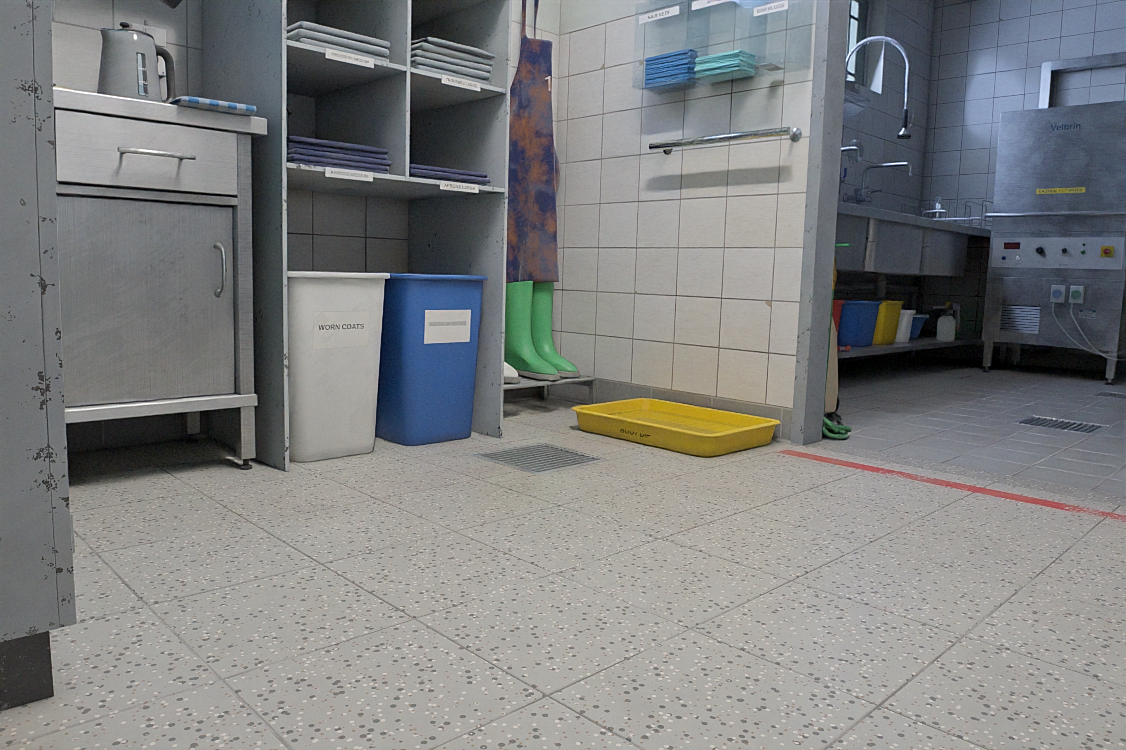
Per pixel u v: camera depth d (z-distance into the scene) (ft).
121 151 5.686
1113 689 3.454
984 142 18.383
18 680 3.070
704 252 9.328
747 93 8.775
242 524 5.410
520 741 2.995
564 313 11.072
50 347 3.022
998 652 3.807
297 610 4.083
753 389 8.966
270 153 6.662
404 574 4.621
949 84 18.854
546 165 10.252
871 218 13.277
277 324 6.756
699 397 9.511
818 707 3.286
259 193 6.861
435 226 9.065
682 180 9.487
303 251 8.609
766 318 8.790
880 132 17.623
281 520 5.527
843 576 4.775
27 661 3.086
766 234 8.722
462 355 8.214
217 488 6.260
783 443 8.642
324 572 4.608
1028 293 15.618
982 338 16.300
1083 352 17.200
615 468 7.322
